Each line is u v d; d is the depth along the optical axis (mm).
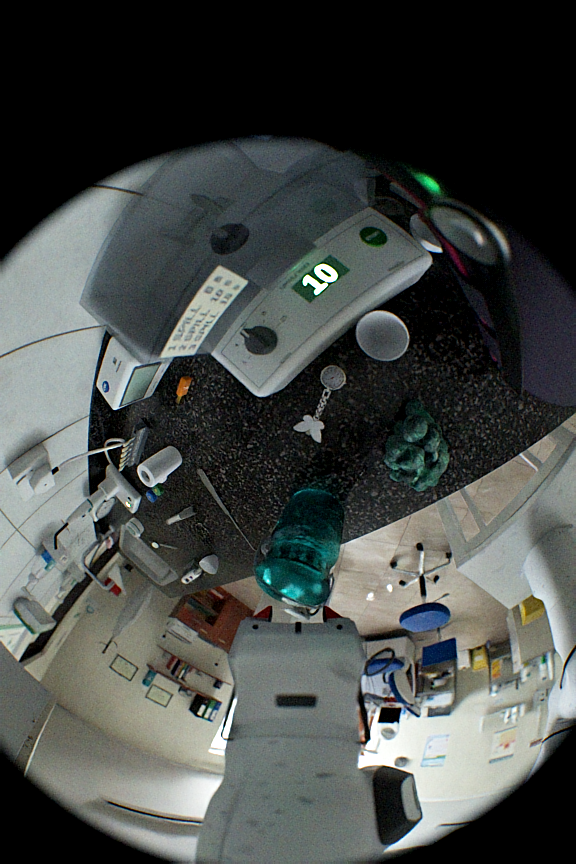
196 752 1496
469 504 691
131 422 347
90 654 1488
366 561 1592
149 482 314
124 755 783
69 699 920
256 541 430
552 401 53
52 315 74
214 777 1207
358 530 326
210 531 467
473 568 312
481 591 1335
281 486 325
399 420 201
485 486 885
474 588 1348
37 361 103
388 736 1366
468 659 1919
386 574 1608
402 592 1685
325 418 241
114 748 795
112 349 168
